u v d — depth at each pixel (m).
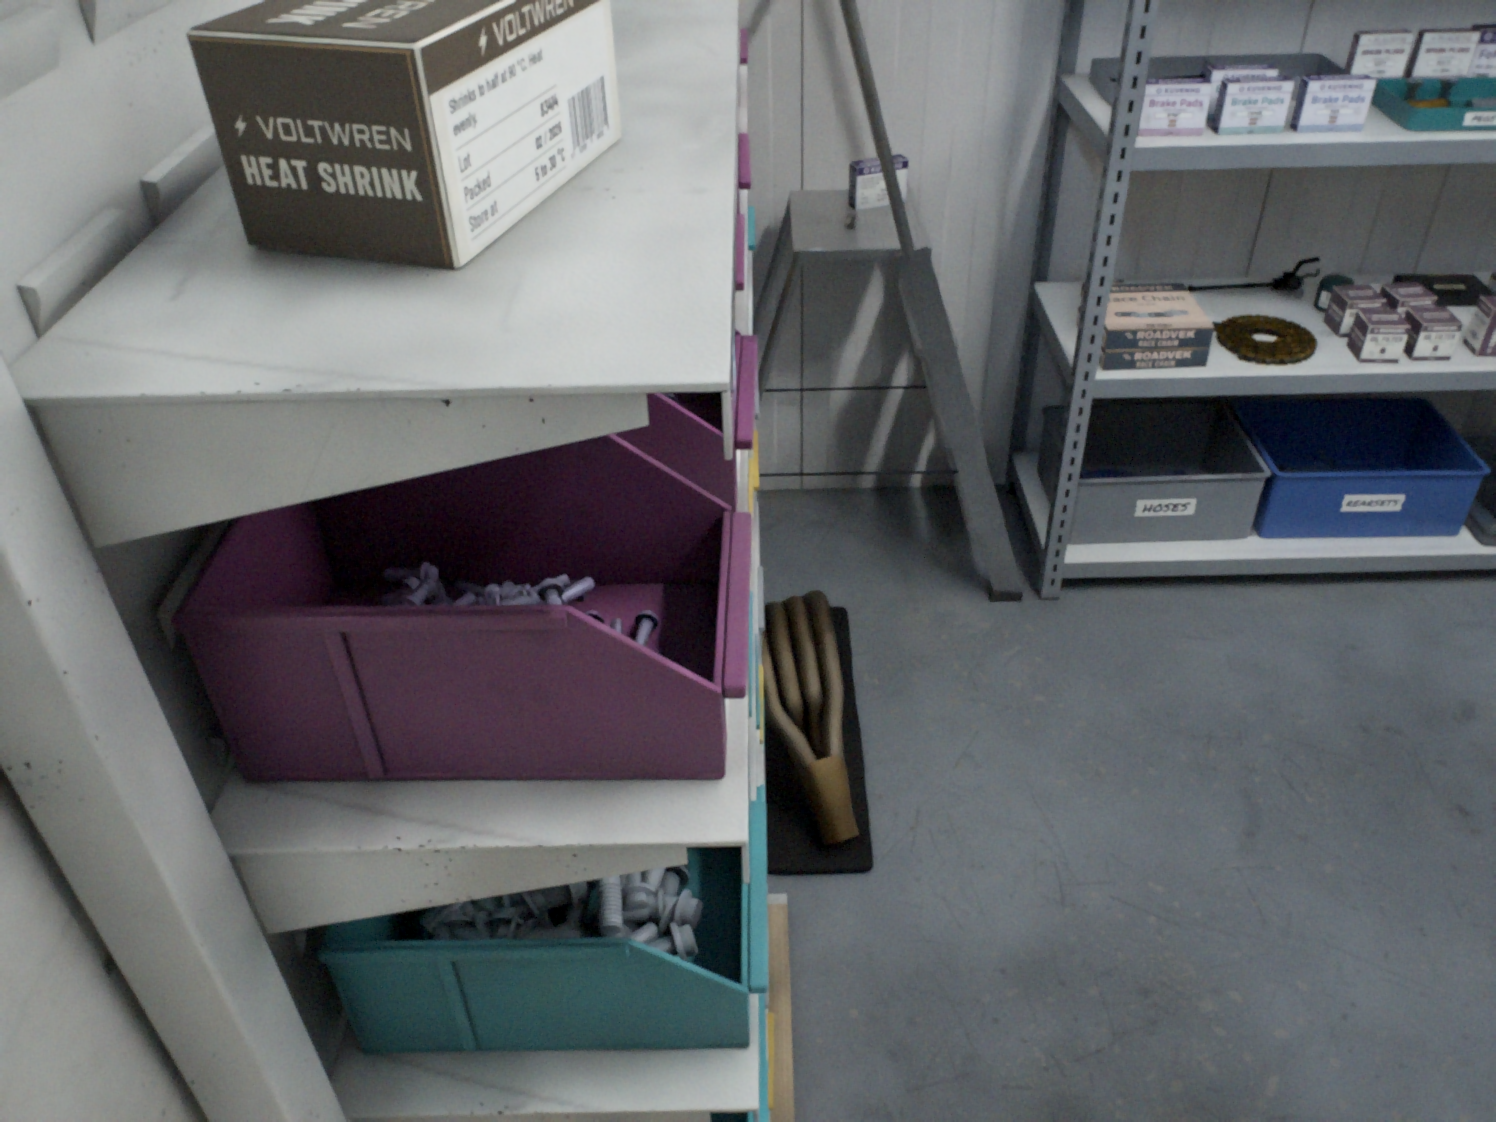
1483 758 2.168
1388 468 2.755
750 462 0.790
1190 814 2.077
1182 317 2.248
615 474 0.446
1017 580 2.524
